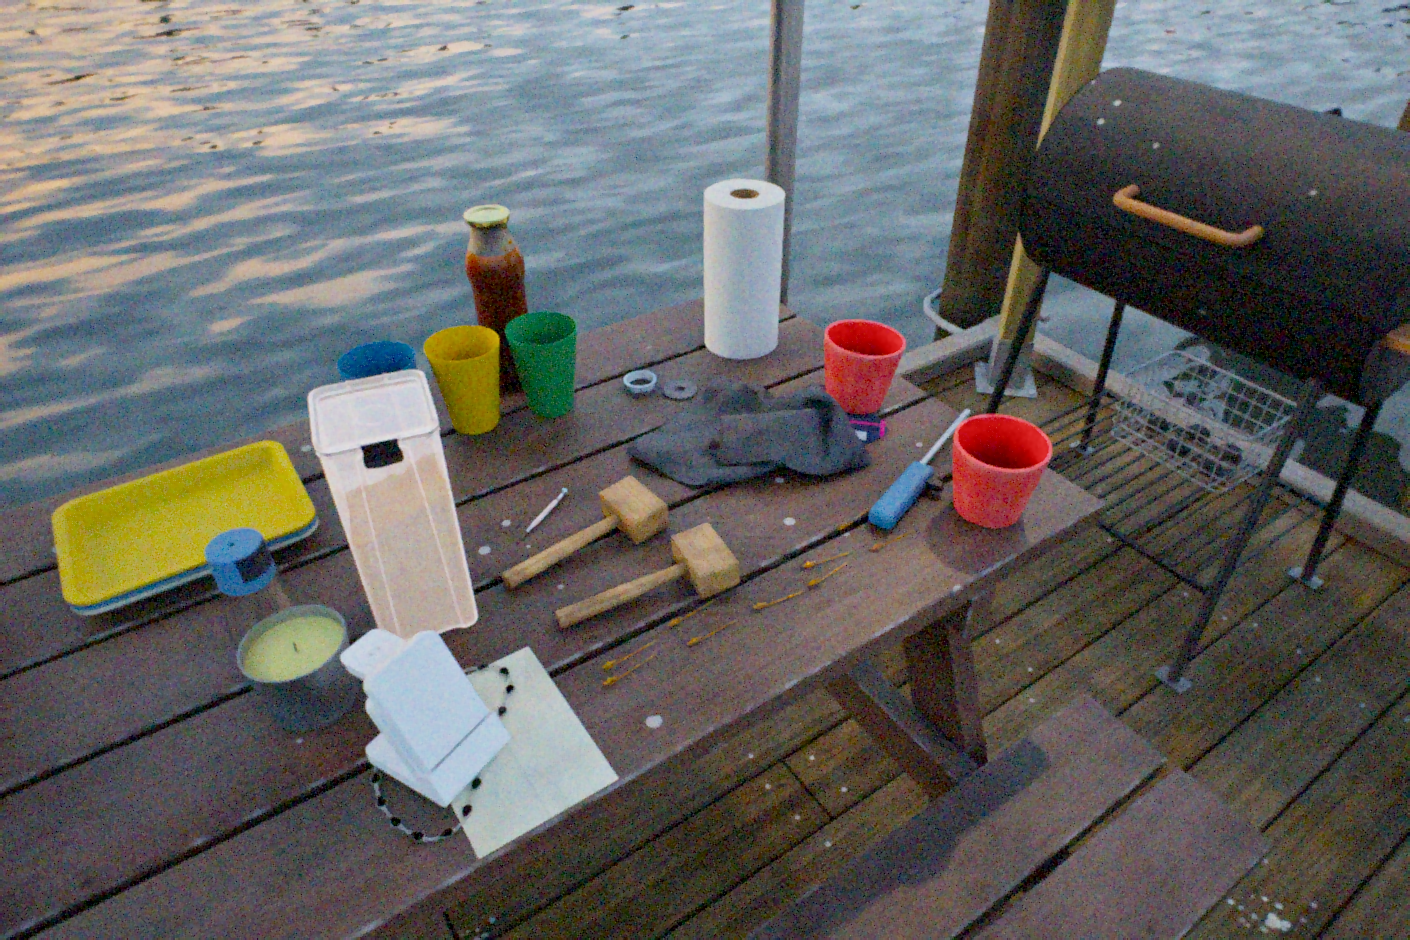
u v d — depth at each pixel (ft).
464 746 2.443
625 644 2.888
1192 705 5.597
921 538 3.303
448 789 2.387
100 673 2.786
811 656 2.851
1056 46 8.230
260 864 2.294
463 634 2.920
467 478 3.580
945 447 3.761
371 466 2.439
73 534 3.160
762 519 3.385
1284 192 4.498
